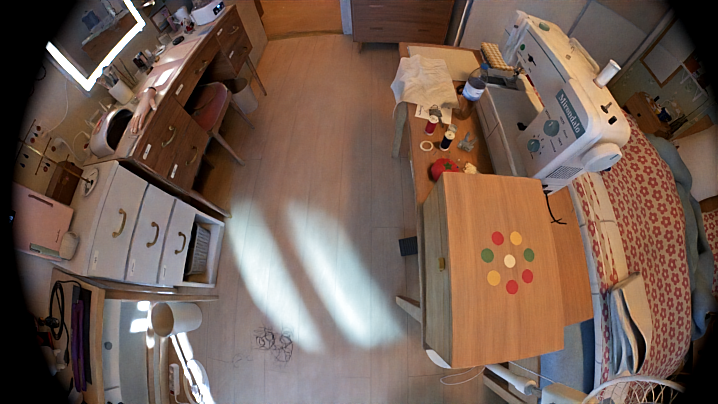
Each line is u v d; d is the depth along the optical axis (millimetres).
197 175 1344
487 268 297
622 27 967
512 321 268
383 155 1405
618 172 736
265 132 1476
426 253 441
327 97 1597
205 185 1323
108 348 371
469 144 547
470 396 904
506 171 457
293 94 1615
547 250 305
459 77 652
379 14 1417
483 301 280
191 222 884
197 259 968
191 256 987
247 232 1213
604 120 243
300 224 1236
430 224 420
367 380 947
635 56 1127
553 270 293
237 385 902
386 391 927
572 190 644
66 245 324
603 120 244
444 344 288
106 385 322
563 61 291
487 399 892
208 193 1302
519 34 388
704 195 610
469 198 336
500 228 318
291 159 1392
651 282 543
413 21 1465
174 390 812
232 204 1275
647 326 367
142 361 733
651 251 592
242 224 1230
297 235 1212
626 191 696
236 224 1229
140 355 733
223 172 1359
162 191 708
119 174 502
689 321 396
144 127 571
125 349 652
